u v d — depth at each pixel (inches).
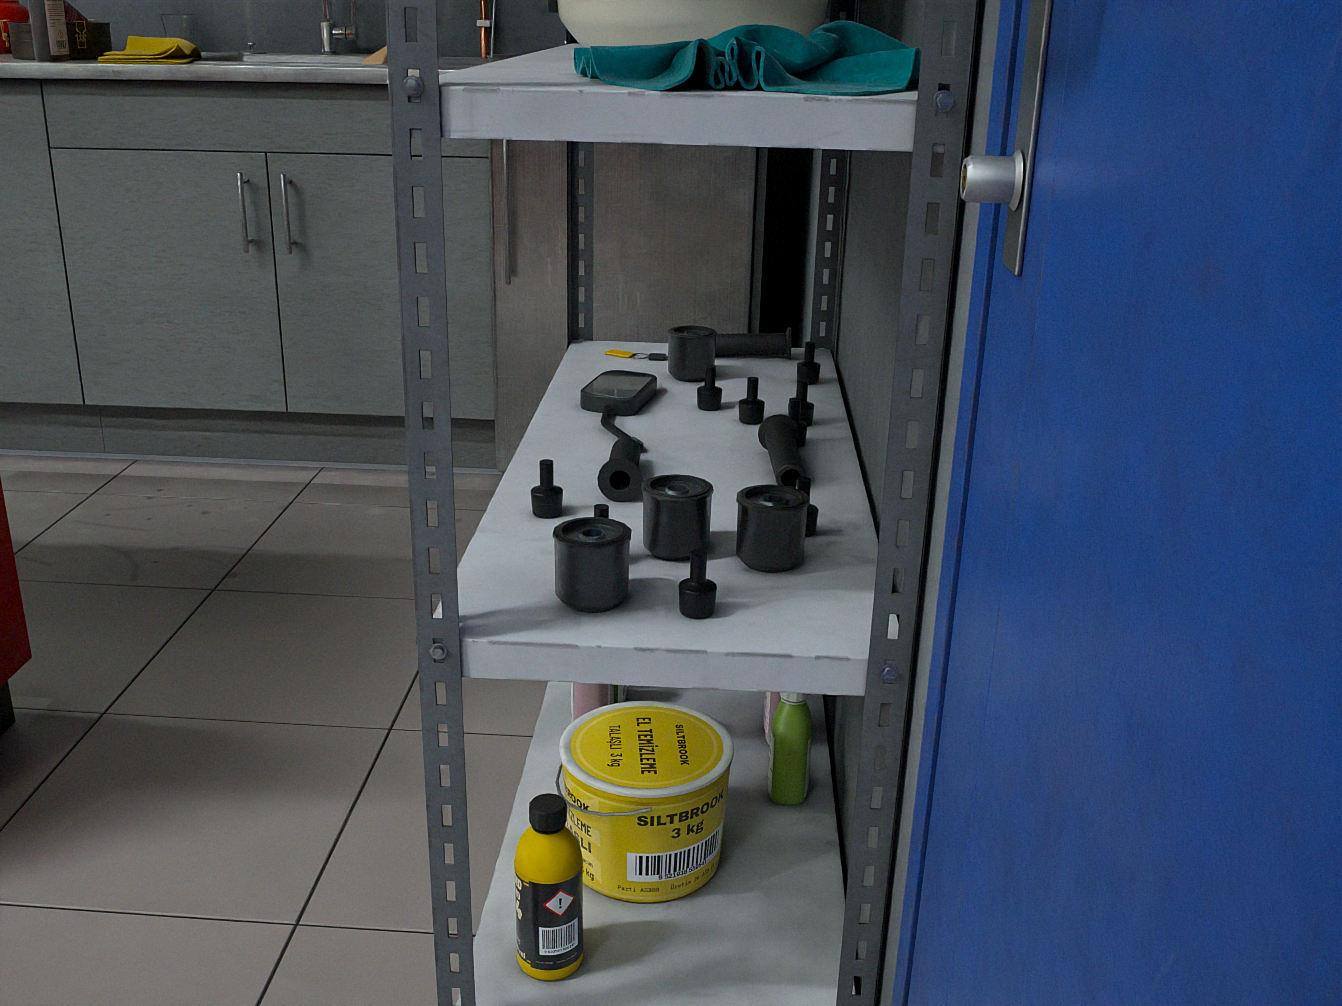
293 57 120.42
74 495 111.18
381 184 107.11
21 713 77.52
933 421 37.85
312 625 89.45
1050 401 25.47
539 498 50.80
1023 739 26.50
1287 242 14.73
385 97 104.55
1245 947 15.03
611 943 53.07
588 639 41.64
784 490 47.63
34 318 112.95
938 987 34.66
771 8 48.75
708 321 108.21
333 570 98.02
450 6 122.70
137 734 75.73
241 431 118.49
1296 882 13.80
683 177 104.05
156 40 109.03
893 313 50.63
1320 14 14.03
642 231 105.80
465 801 43.54
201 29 124.64
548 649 41.41
